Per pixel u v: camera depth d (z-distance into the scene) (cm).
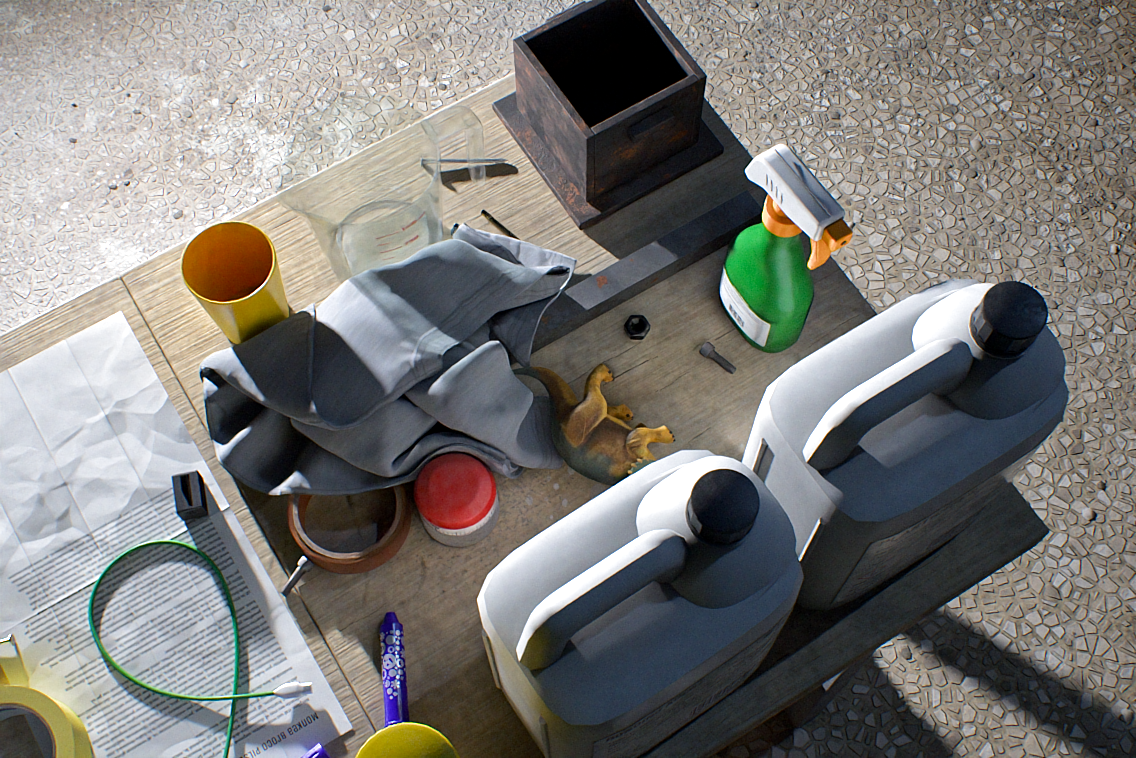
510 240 121.4
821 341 118.2
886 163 224.0
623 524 88.1
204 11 236.9
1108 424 206.0
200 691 106.7
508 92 128.4
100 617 109.1
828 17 235.5
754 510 82.0
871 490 88.9
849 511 88.9
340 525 112.0
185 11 236.9
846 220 219.9
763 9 236.3
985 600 195.6
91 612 108.9
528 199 123.9
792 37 233.9
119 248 218.8
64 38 234.9
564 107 114.7
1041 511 200.7
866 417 85.1
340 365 109.4
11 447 114.8
